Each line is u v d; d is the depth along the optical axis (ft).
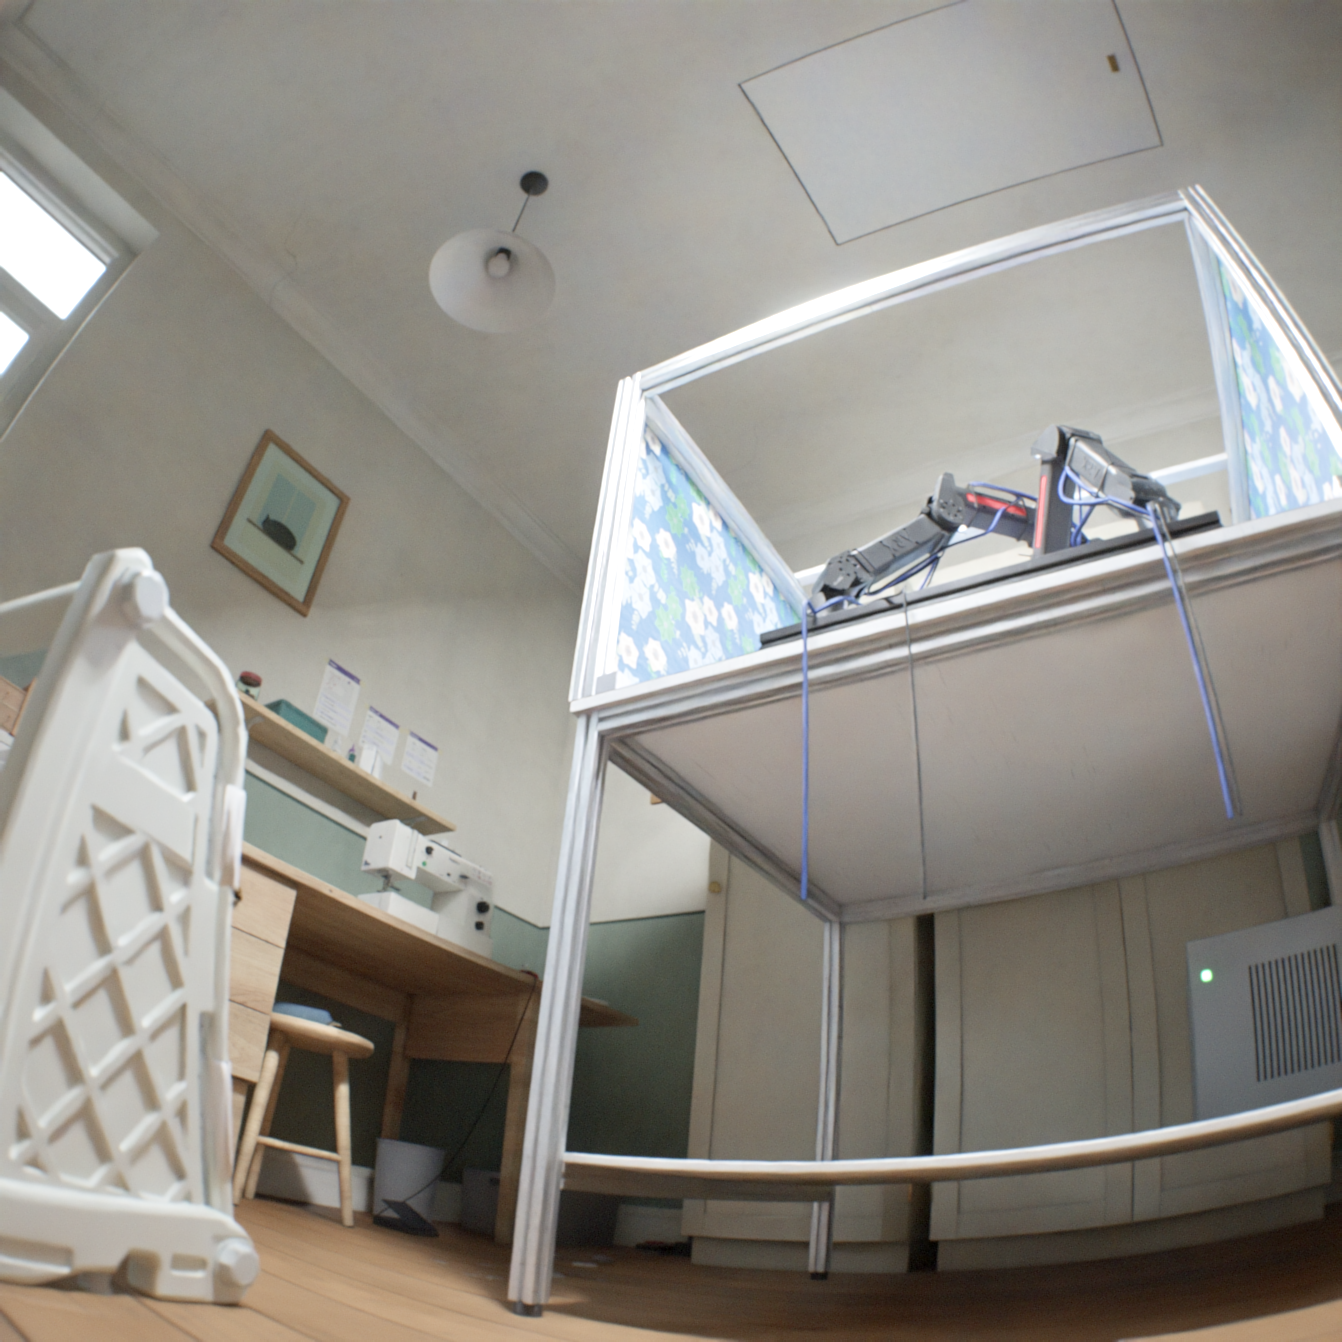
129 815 2.090
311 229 8.523
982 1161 2.554
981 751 4.486
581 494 11.985
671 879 10.272
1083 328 8.763
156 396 7.581
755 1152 6.464
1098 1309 2.734
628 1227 8.171
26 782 1.736
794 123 7.265
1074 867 5.724
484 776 10.739
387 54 6.747
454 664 10.730
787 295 9.036
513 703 11.540
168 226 7.853
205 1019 2.307
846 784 4.901
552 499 12.107
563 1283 4.250
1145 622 3.458
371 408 10.336
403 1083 8.082
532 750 11.656
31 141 6.450
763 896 7.674
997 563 8.072
